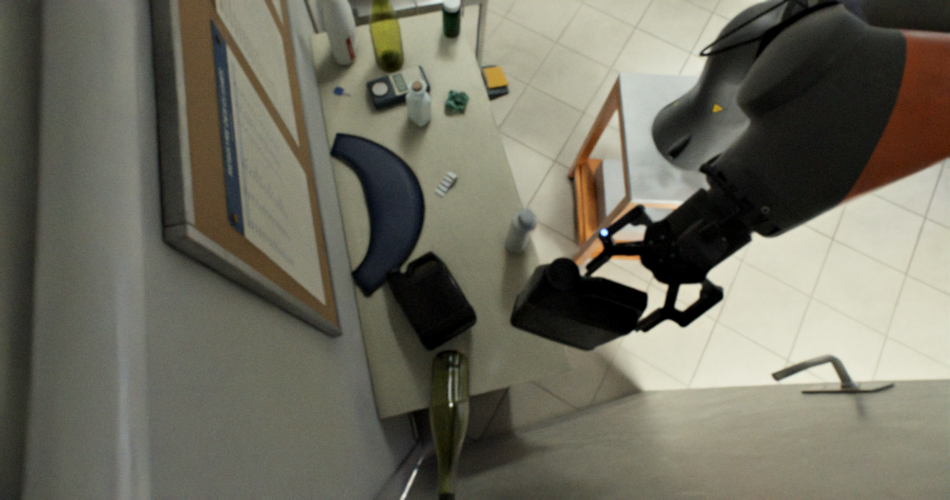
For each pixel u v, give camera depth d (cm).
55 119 14.1
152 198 27.7
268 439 36.7
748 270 193.8
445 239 106.3
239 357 34.9
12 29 15.8
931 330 186.9
